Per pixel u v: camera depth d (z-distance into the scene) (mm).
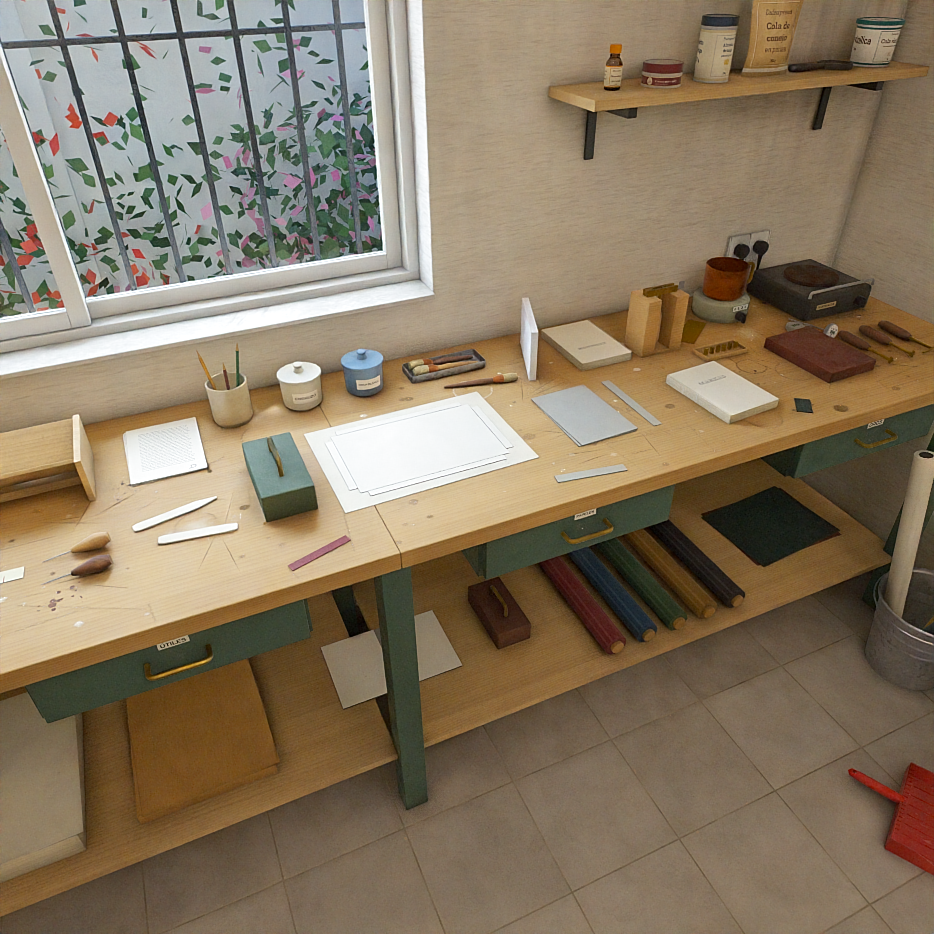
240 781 1672
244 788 1679
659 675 2189
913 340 1931
